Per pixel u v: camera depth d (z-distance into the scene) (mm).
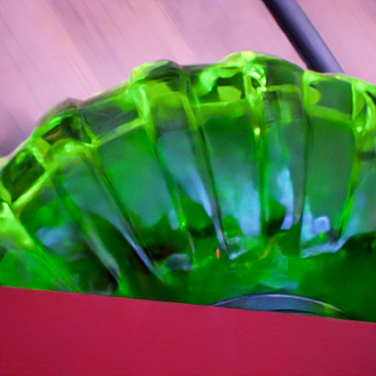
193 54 267
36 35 252
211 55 269
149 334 50
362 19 288
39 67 250
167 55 264
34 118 248
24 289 55
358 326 55
